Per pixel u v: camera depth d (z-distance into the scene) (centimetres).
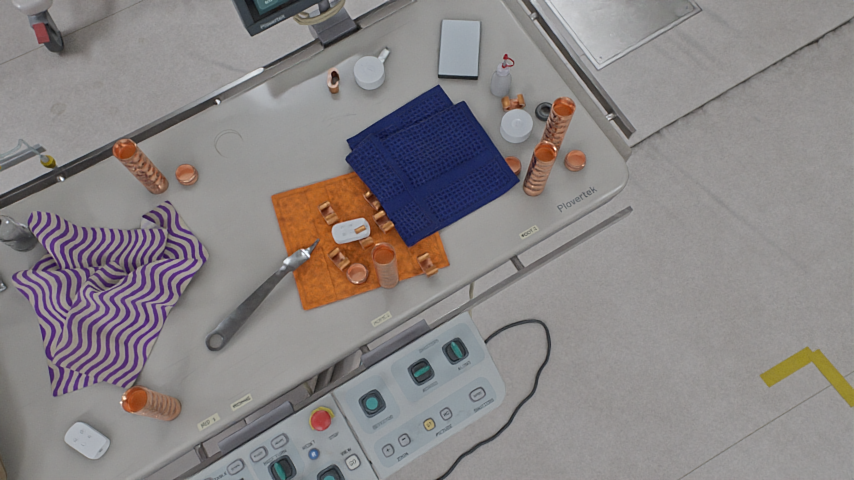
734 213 199.1
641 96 210.7
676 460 179.9
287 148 119.4
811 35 215.0
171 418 105.2
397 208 113.7
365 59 121.6
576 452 180.8
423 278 112.1
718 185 201.7
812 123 206.6
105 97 214.1
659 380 185.8
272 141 119.9
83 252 114.0
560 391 185.4
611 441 181.5
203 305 111.5
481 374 107.4
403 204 114.5
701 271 194.4
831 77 210.7
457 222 114.8
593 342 189.1
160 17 222.0
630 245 197.0
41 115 212.5
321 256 113.1
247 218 115.8
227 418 106.4
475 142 118.1
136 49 218.8
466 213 115.0
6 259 114.4
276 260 113.5
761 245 196.2
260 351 109.1
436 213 114.7
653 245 196.9
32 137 210.5
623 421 182.9
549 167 105.7
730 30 216.4
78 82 215.7
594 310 191.7
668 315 190.9
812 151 204.1
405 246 113.3
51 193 117.7
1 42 219.9
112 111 212.7
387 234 114.0
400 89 122.4
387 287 110.3
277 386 107.5
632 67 213.7
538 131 119.4
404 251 113.1
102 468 104.6
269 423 107.0
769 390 184.7
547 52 126.2
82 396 107.7
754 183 201.7
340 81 123.1
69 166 121.3
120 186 117.9
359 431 105.0
